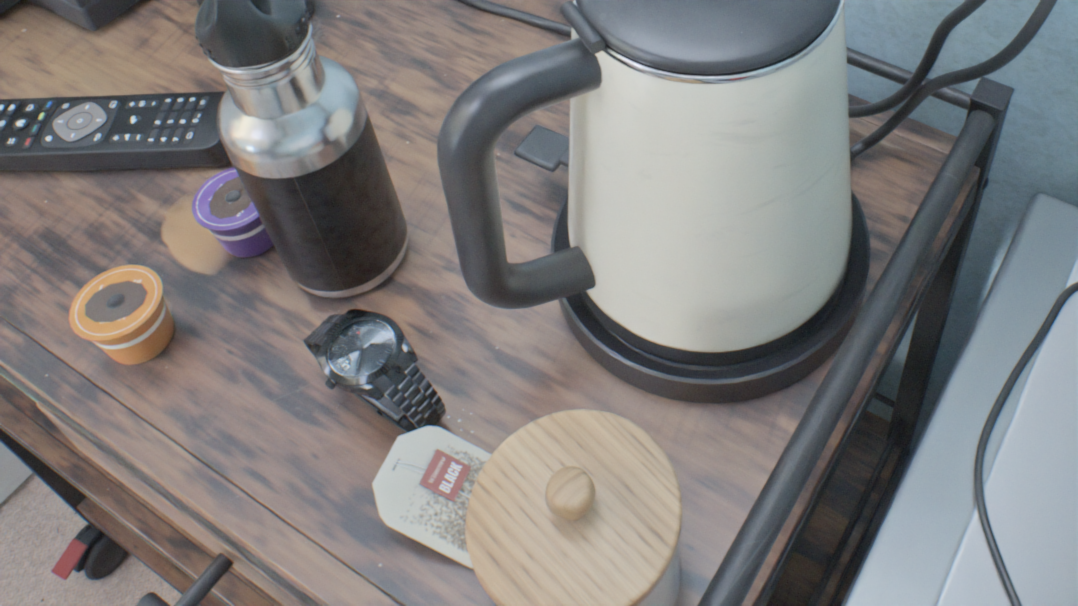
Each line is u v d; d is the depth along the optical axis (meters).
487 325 0.585
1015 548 0.516
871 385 0.570
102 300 0.557
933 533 0.522
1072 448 0.551
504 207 0.642
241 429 0.544
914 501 0.533
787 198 0.477
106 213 0.643
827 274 0.539
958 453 0.550
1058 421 0.562
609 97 0.449
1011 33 0.651
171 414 0.551
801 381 0.559
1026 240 0.643
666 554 0.424
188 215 0.640
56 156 0.651
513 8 0.760
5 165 0.656
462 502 0.503
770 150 0.453
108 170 0.667
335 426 0.545
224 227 0.589
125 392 0.560
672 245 0.486
